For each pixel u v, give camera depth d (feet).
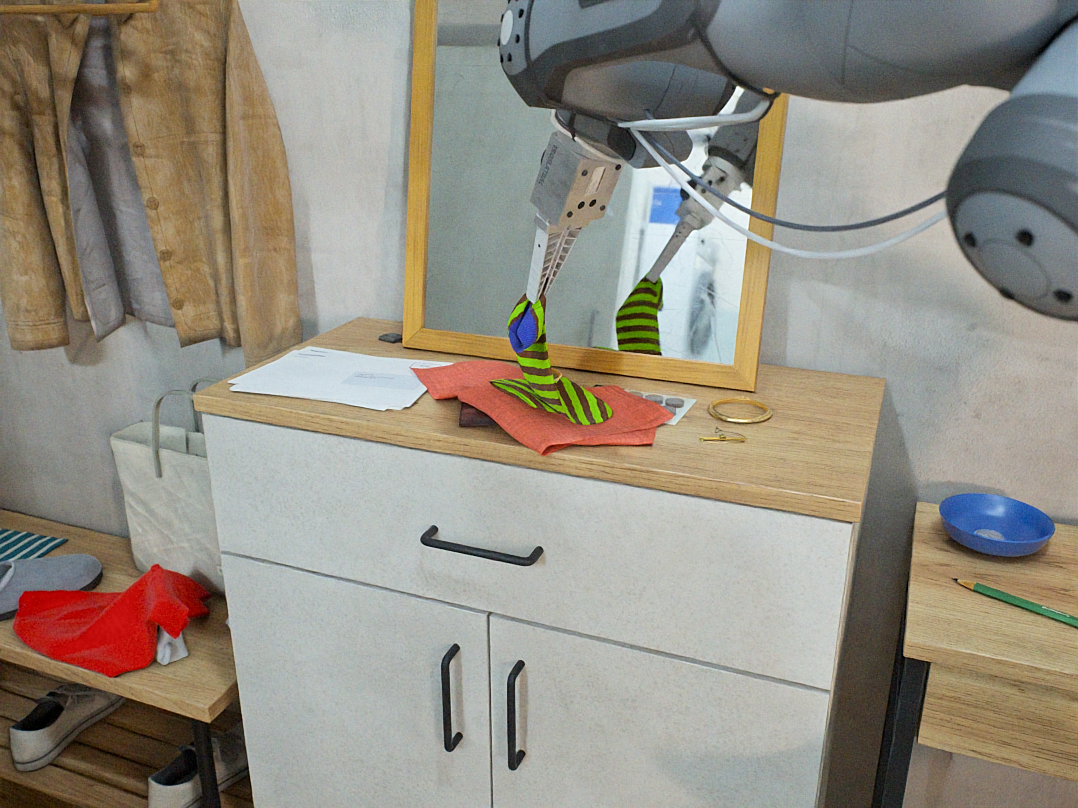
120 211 5.020
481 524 3.460
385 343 4.392
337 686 4.027
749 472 3.079
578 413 3.457
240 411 3.701
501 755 3.802
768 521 3.029
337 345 4.364
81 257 4.876
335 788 4.250
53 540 6.016
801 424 3.463
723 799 3.460
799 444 3.292
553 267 3.148
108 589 5.495
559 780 3.730
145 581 4.971
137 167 4.527
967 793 4.484
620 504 3.213
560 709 3.609
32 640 4.946
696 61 1.796
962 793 4.493
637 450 3.245
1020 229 1.221
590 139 2.738
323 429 3.574
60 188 4.980
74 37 4.501
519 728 3.719
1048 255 1.212
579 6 1.994
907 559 4.214
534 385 3.413
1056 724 3.057
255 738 4.344
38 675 6.947
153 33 4.355
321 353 4.207
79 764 5.626
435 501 3.504
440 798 4.017
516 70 2.242
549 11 2.104
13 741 5.510
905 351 3.922
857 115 3.696
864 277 3.886
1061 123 1.173
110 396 5.764
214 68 4.344
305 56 4.509
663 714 3.435
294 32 4.489
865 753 4.618
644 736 3.500
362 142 4.547
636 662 3.404
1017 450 3.885
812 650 3.122
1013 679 3.035
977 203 1.270
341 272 4.838
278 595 3.979
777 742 3.291
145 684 4.680
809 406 3.633
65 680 6.408
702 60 1.779
